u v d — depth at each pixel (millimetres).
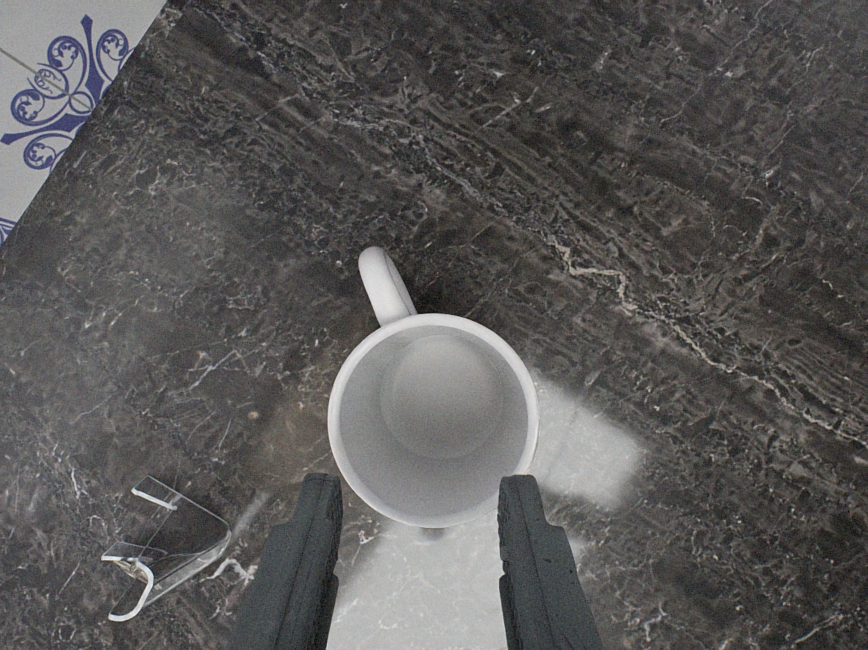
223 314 322
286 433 316
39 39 280
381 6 326
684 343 306
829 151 307
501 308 313
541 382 310
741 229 308
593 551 303
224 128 328
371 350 204
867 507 296
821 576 296
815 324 303
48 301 329
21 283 330
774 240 306
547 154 316
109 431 322
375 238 319
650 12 317
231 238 324
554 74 318
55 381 326
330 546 139
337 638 309
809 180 307
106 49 317
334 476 162
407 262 317
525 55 320
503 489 163
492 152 318
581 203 313
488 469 232
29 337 328
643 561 301
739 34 313
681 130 312
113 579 318
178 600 315
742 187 309
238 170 326
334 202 322
